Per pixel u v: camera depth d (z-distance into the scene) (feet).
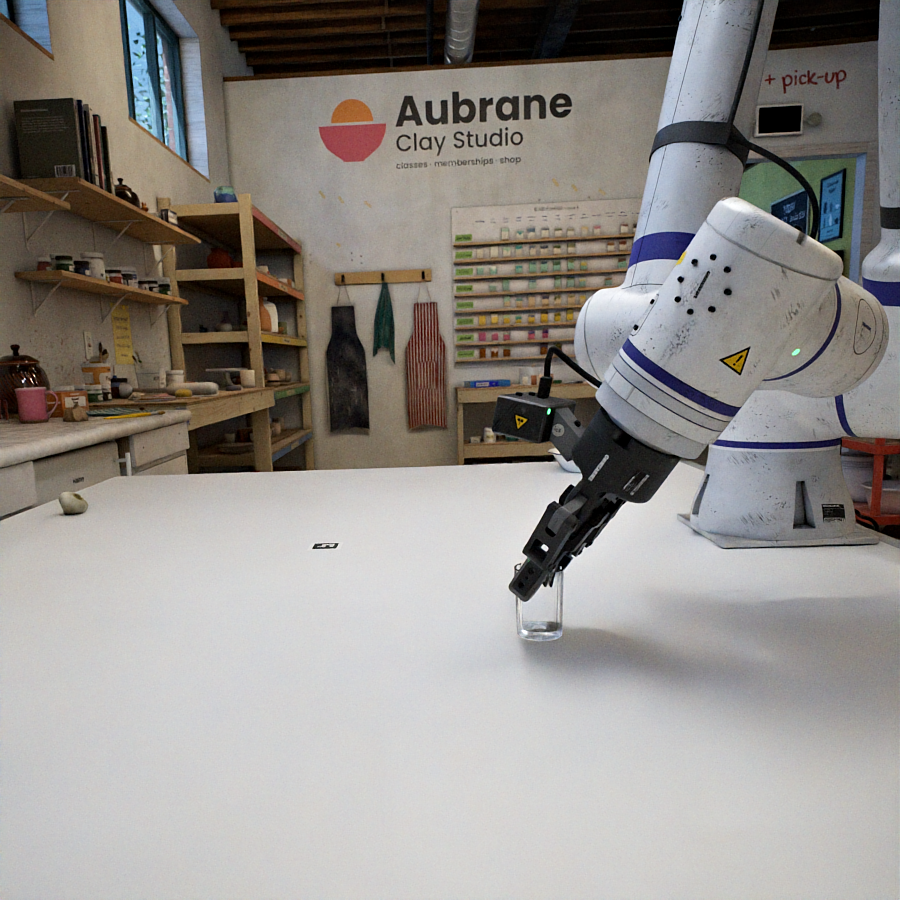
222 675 2.186
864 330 2.121
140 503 5.035
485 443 19.387
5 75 9.333
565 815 1.466
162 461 8.254
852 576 2.881
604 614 2.568
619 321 2.482
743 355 1.880
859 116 18.926
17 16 10.458
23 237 9.628
